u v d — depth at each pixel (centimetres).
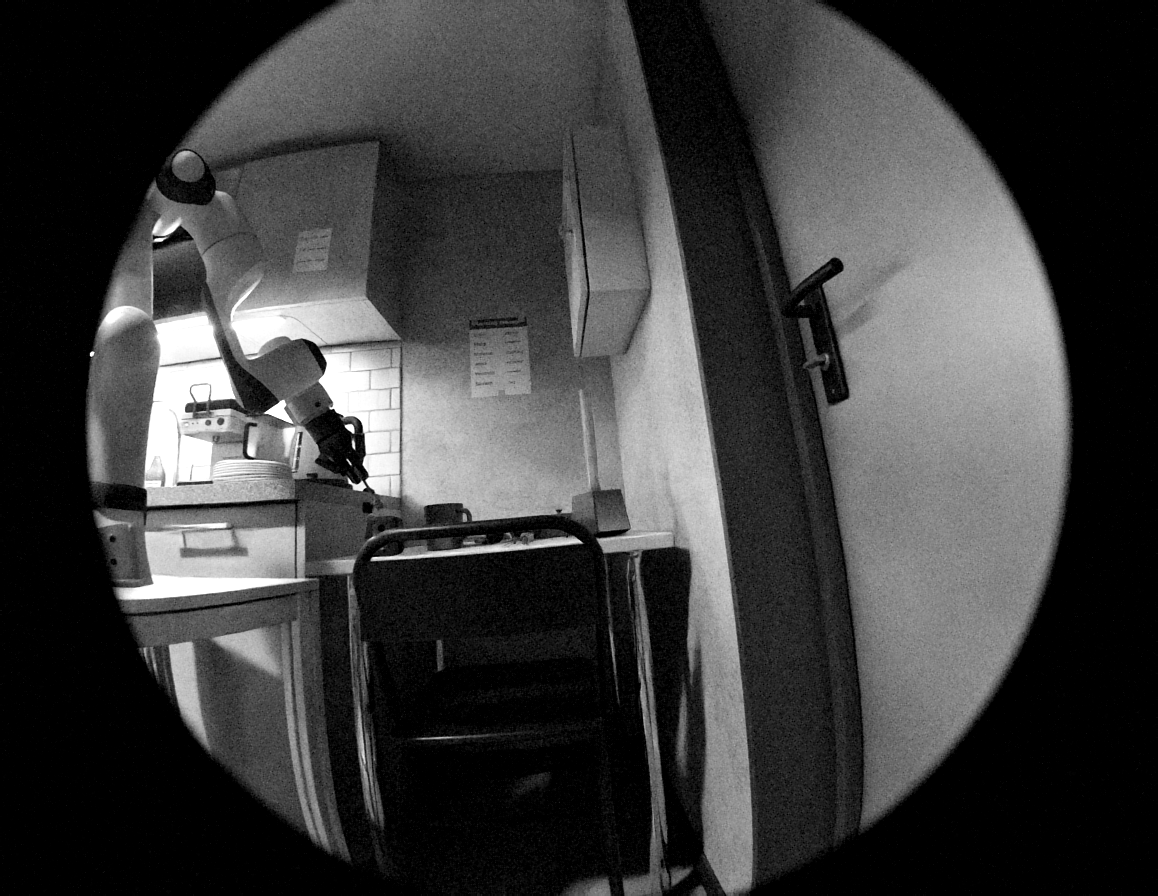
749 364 64.3
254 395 73.0
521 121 147.2
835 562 56.1
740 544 58.4
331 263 124.2
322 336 142.9
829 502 57.8
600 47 119.8
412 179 168.1
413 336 153.2
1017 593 30.3
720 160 72.7
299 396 85.9
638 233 92.3
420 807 105.8
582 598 63.9
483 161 163.7
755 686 54.3
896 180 41.0
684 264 67.8
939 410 39.5
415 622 61.2
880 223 44.5
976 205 31.7
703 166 72.2
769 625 56.2
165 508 84.3
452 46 116.2
